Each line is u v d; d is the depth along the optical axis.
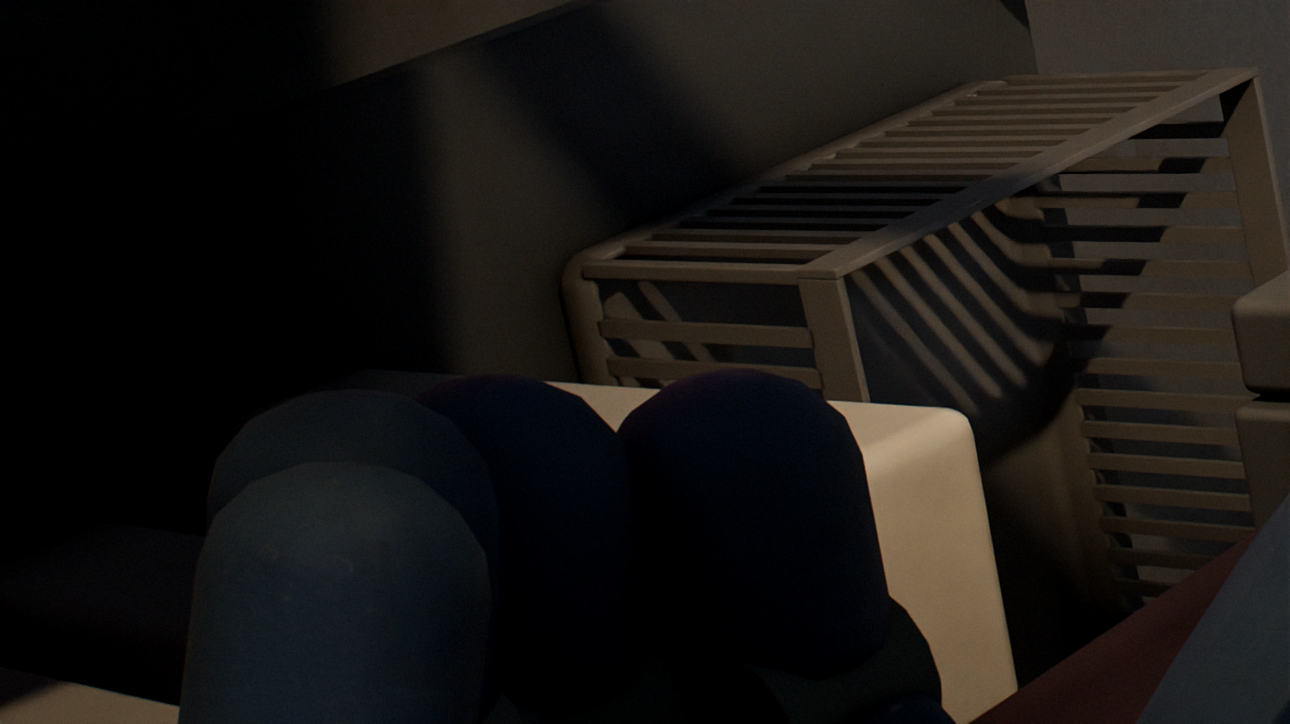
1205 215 1.783
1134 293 1.243
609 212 1.104
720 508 0.168
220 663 0.130
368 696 0.130
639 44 1.118
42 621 0.849
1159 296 1.234
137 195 0.945
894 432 0.833
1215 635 0.094
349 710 0.129
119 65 1.213
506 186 1.066
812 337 1.009
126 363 0.940
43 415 0.914
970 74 1.261
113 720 0.712
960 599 0.842
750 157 1.161
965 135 1.164
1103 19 1.714
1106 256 1.711
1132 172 1.225
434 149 1.041
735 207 1.108
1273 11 1.841
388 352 1.023
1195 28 1.780
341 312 1.008
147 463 0.944
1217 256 1.791
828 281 0.997
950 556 0.839
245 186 0.978
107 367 0.934
